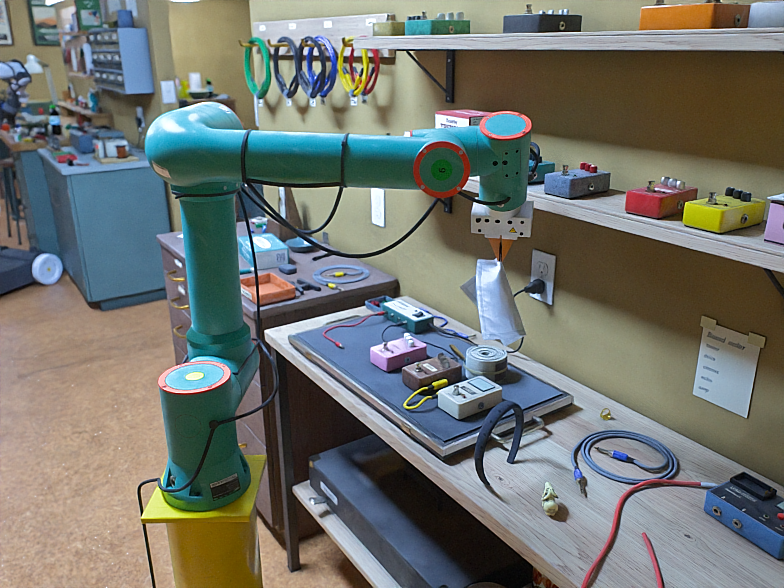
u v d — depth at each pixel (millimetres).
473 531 1614
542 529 1061
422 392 1395
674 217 1115
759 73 1063
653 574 970
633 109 1267
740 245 955
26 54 7840
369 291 2027
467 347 1613
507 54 1510
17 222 5392
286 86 2345
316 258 2243
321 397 2052
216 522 1143
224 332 1212
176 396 1080
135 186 3952
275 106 2577
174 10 8575
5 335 3750
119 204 3931
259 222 2662
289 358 1697
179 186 1113
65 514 2315
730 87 1106
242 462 1200
